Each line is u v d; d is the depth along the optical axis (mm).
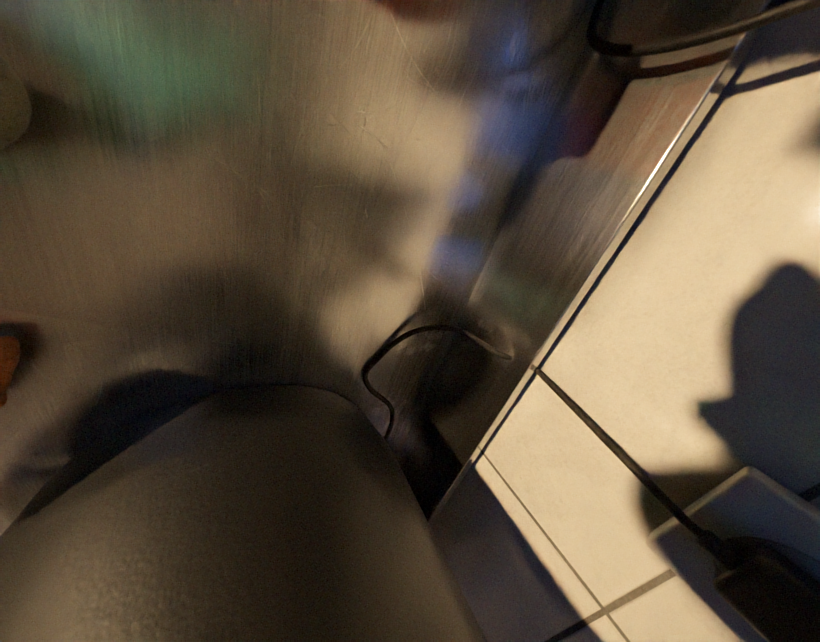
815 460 141
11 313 133
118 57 109
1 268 123
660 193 192
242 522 133
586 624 234
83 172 120
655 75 172
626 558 209
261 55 127
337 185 174
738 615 151
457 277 278
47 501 147
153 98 118
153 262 149
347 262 207
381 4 138
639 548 202
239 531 129
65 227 126
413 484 402
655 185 180
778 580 127
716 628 170
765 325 154
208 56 120
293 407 209
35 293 133
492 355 280
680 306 183
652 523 196
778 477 151
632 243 205
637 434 203
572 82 214
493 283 279
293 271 190
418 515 208
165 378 187
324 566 129
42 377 152
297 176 161
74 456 185
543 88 210
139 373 177
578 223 211
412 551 165
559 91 218
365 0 135
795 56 146
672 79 166
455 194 222
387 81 157
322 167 165
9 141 91
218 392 206
